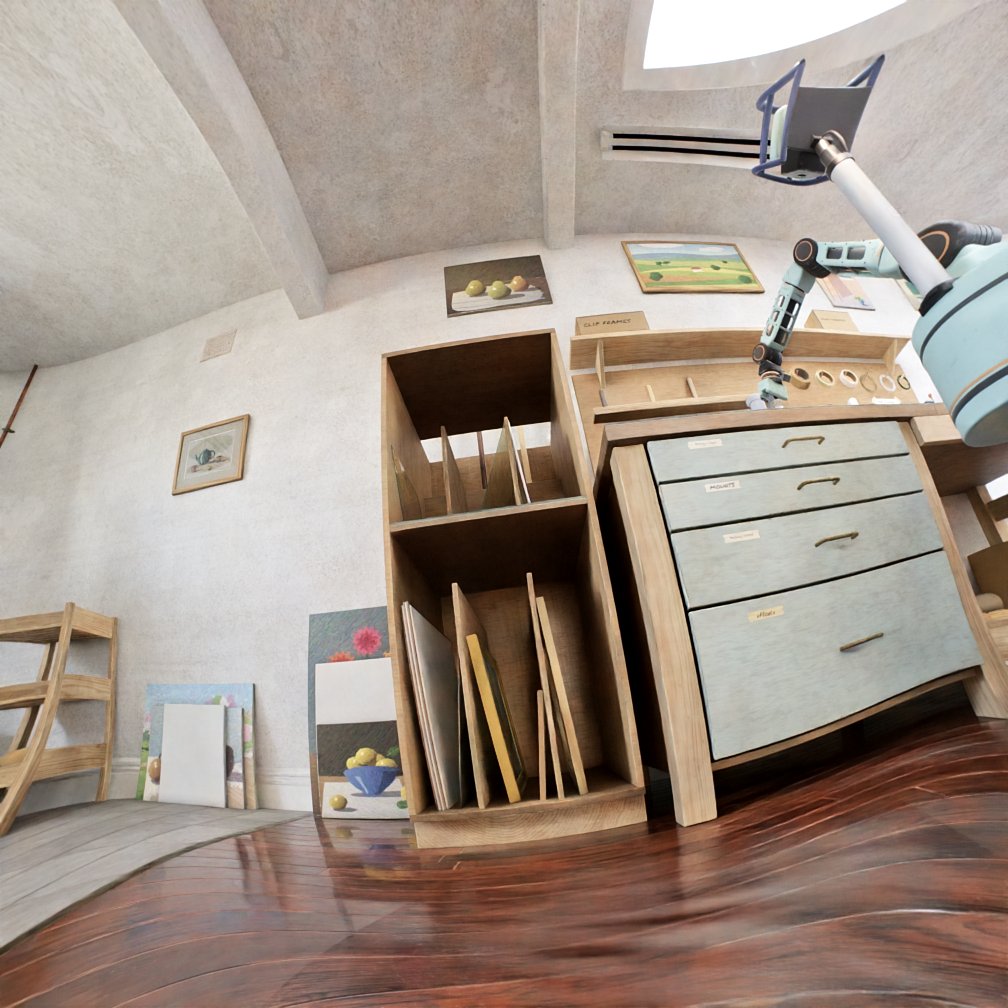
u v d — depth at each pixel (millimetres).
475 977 353
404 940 444
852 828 520
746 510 1045
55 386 2438
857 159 2005
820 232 2442
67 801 1545
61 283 2057
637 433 1107
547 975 345
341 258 2439
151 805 1372
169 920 517
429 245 2482
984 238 787
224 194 1839
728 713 898
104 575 1934
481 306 2317
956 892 364
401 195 2129
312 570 1902
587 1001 300
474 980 348
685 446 1105
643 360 2161
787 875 447
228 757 1559
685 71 1609
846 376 2124
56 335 2317
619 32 1492
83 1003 421
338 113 1626
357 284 2468
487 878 709
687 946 352
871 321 2298
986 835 444
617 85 1654
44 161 1661
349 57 1463
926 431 1094
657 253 2421
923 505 1027
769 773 1134
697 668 993
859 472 1066
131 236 1907
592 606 1405
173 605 1869
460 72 1554
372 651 1738
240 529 1980
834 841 499
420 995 331
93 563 1961
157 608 1866
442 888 662
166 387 2324
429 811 1019
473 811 979
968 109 1936
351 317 2373
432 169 2010
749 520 1052
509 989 329
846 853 453
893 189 2168
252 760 1574
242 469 2070
